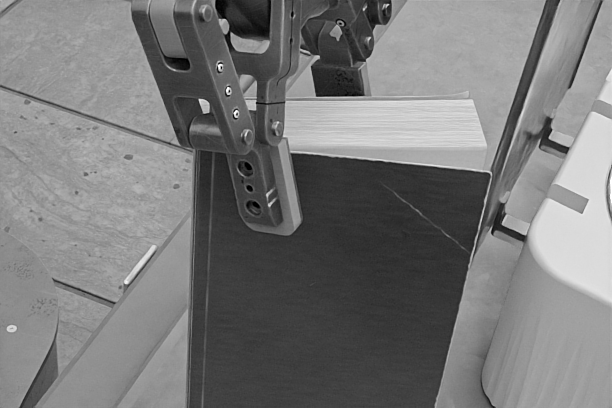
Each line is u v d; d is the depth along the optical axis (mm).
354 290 480
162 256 671
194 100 403
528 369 555
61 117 1666
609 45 852
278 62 402
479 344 617
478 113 775
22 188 1544
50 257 1452
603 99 622
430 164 450
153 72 388
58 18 1856
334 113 456
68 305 1393
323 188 446
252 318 492
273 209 427
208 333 498
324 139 443
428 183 442
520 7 882
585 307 521
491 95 791
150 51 382
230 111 387
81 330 1365
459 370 602
